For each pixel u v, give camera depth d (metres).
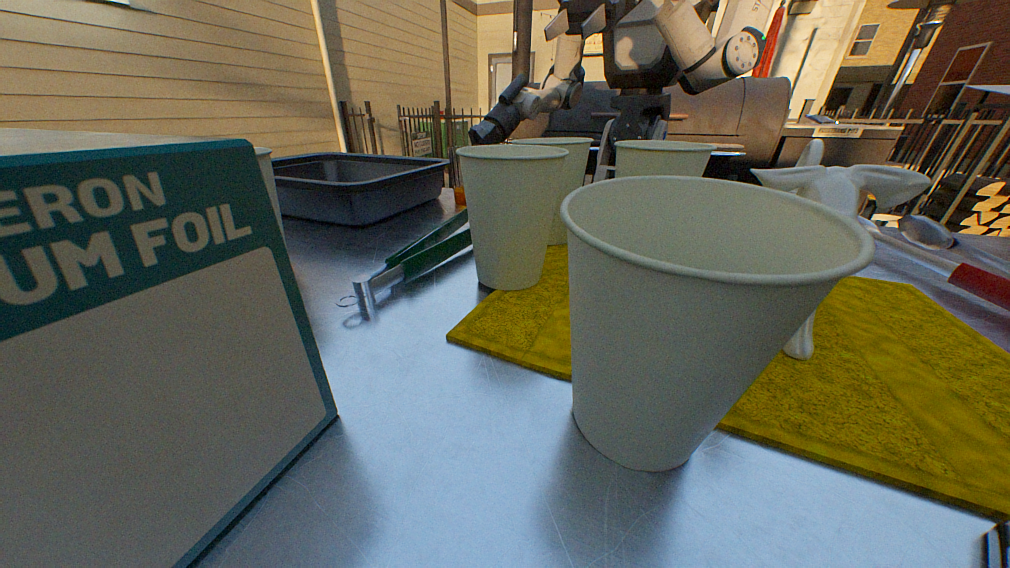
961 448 0.155
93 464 0.089
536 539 0.125
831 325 0.245
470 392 0.190
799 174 0.174
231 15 3.011
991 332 0.245
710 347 0.095
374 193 0.441
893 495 0.140
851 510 0.135
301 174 0.643
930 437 0.161
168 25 2.630
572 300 0.130
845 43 5.477
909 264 0.354
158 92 2.642
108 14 2.331
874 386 0.190
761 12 0.693
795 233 0.120
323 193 0.430
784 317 0.087
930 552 0.122
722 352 0.095
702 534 0.127
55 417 0.081
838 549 0.123
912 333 0.236
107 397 0.089
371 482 0.144
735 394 0.113
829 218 0.108
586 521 0.131
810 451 0.154
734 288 0.081
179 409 0.105
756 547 0.123
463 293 0.294
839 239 0.102
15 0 1.984
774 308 0.084
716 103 1.893
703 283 0.082
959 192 2.313
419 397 0.187
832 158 1.810
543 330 0.237
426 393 0.190
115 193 0.084
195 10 2.768
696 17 0.662
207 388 0.112
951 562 0.120
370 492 0.140
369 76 4.648
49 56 2.132
